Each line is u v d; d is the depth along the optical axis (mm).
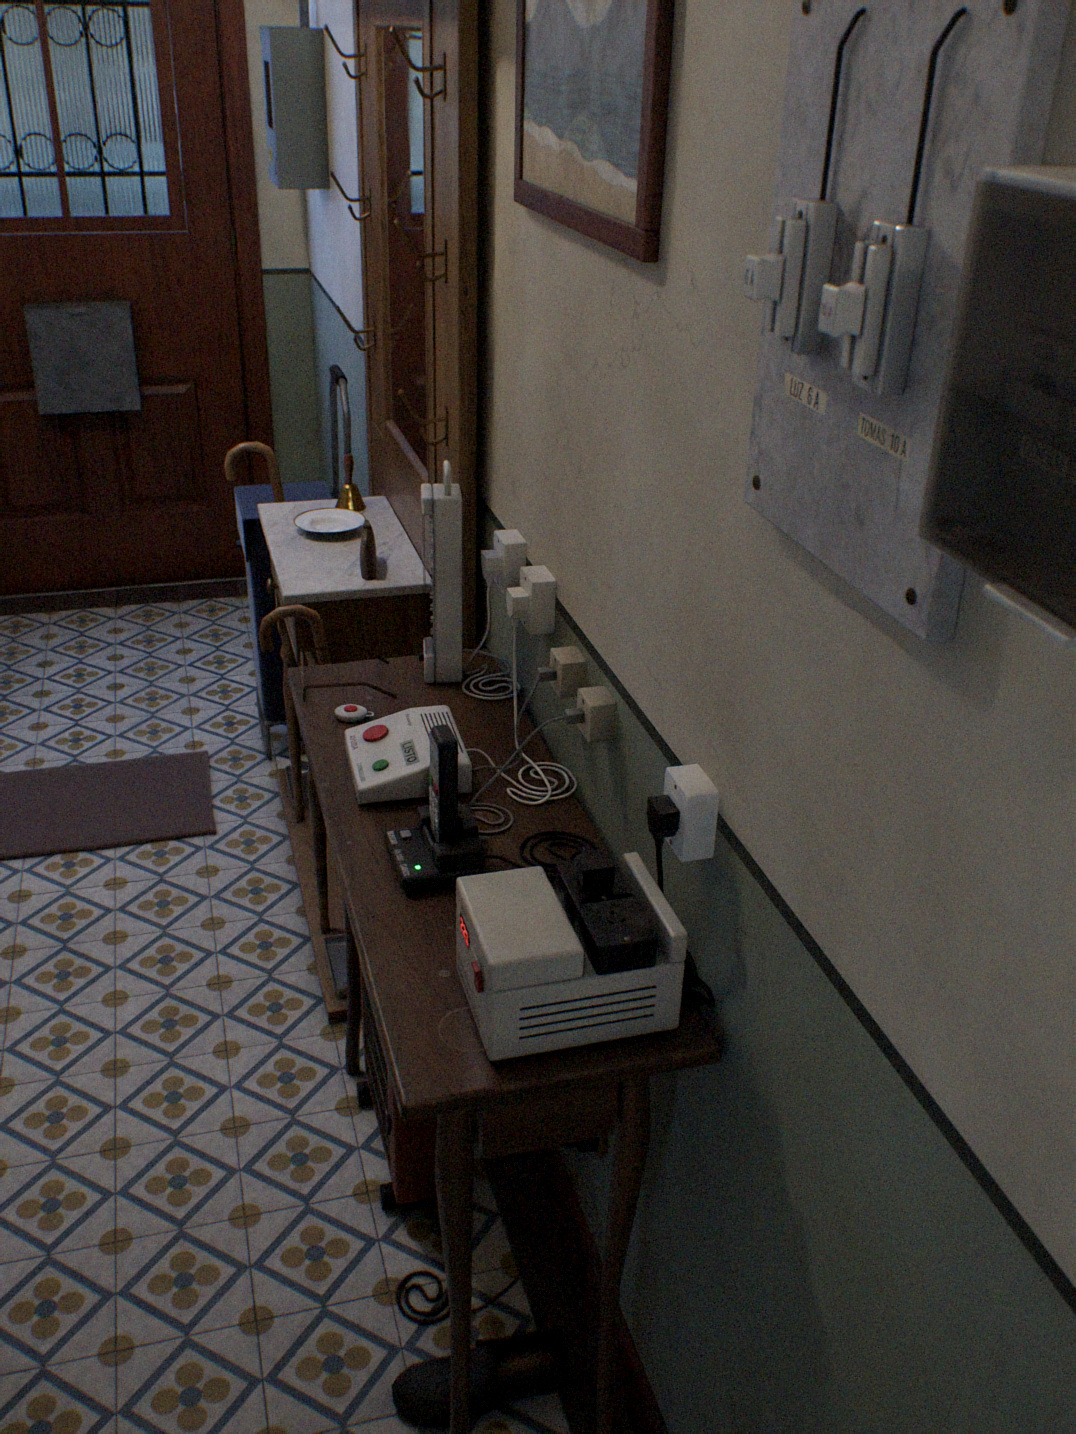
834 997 1098
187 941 2722
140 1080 2363
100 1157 2201
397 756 1737
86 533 4262
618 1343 1828
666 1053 1308
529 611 1795
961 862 890
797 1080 1188
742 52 1073
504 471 1983
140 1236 2061
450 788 1521
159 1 3640
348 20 2901
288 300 4104
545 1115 1361
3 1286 1970
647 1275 1709
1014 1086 857
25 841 3017
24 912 2793
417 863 1553
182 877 2924
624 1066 1294
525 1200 2147
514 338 1847
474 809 1701
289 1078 2379
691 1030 1340
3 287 3861
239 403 4207
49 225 3821
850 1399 1149
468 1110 1333
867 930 1029
